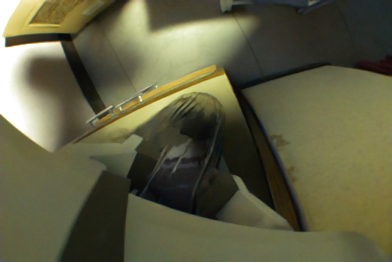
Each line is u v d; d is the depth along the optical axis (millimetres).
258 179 291
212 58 654
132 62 699
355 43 451
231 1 400
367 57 464
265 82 583
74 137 603
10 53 262
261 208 52
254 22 538
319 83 342
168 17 568
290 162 162
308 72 491
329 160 133
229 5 441
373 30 350
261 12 504
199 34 602
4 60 239
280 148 192
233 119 238
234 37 590
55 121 521
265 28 544
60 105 560
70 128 593
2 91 262
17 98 339
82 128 661
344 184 100
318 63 533
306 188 121
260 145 255
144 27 601
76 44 652
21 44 310
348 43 468
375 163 91
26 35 321
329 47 516
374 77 225
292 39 545
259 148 248
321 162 137
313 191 114
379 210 57
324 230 77
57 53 546
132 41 641
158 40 633
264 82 587
